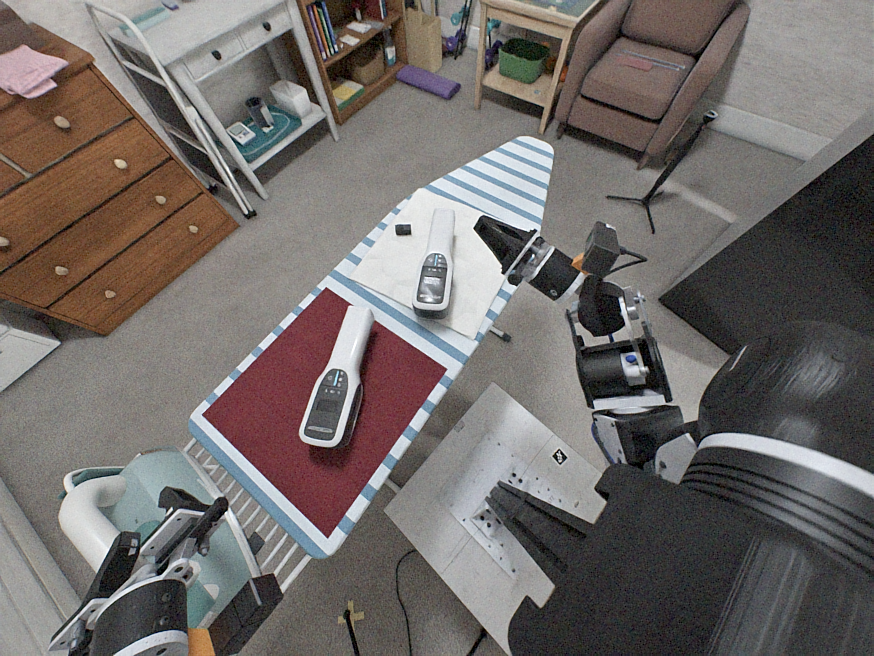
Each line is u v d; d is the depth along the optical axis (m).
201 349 1.469
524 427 0.838
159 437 1.302
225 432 0.484
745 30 1.661
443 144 2.049
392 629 1.021
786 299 1.072
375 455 0.464
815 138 1.804
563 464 0.797
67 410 1.361
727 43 1.402
